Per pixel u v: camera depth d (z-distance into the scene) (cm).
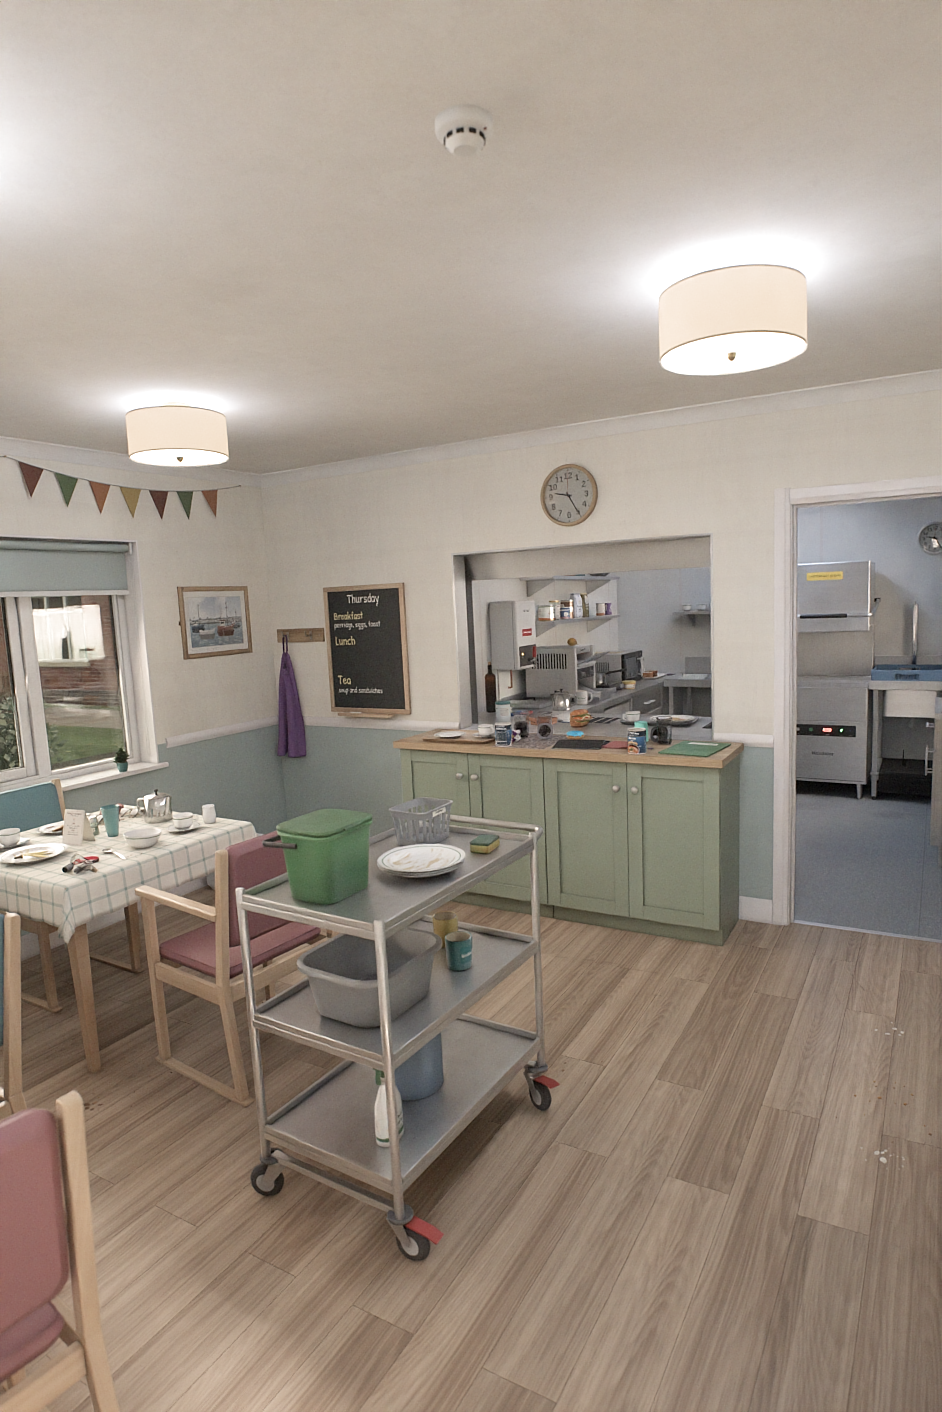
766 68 133.6
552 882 412.9
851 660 670.8
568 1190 226.0
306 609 525.4
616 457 410.1
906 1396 160.4
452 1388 168.2
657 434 398.2
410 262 207.6
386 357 287.5
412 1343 179.5
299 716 537.9
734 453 381.6
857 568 603.7
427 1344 179.1
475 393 343.5
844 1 117.7
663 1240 206.1
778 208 185.0
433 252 202.2
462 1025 277.1
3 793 366.2
